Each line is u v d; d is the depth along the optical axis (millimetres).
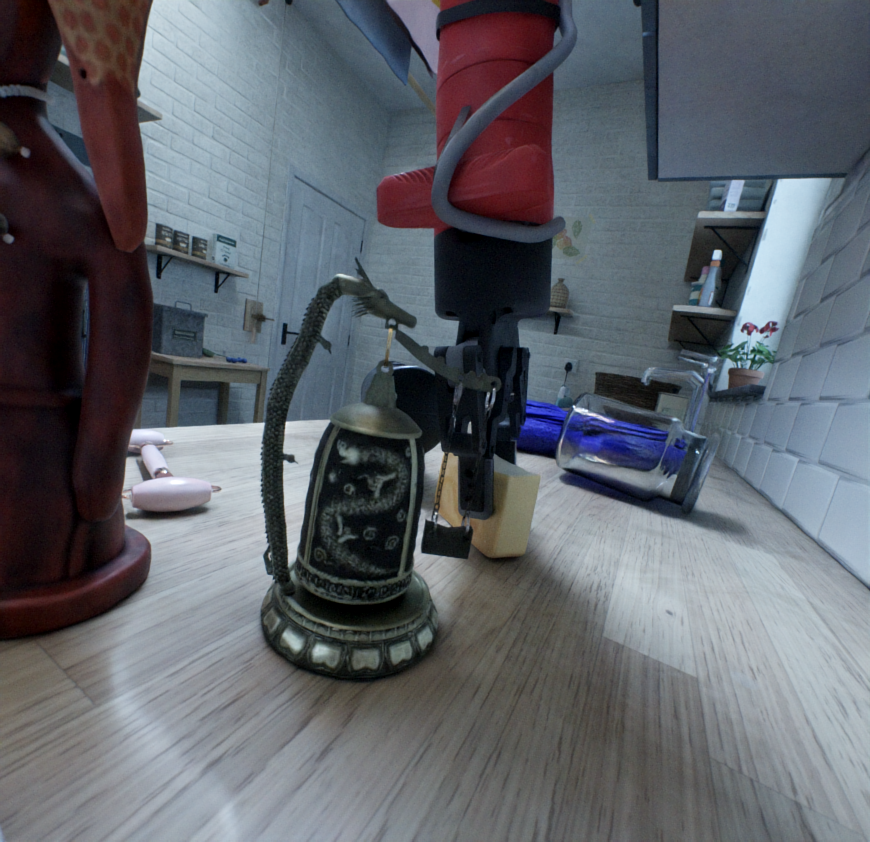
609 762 139
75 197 136
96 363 148
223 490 299
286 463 388
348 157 3246
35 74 134
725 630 239
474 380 171
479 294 241
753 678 199
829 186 1464
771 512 587
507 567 265
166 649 150
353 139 3249
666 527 418
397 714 141
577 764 136
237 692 138
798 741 164
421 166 3422
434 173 202
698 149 738
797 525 553
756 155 723
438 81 244
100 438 152
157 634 156
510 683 166
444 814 113
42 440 145
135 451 334
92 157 132
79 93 128
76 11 124
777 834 125
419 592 188
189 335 2251
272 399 159
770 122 638
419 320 3530
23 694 124
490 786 123
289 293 3064
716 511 529
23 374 140
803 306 762
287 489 324
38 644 142
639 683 180
